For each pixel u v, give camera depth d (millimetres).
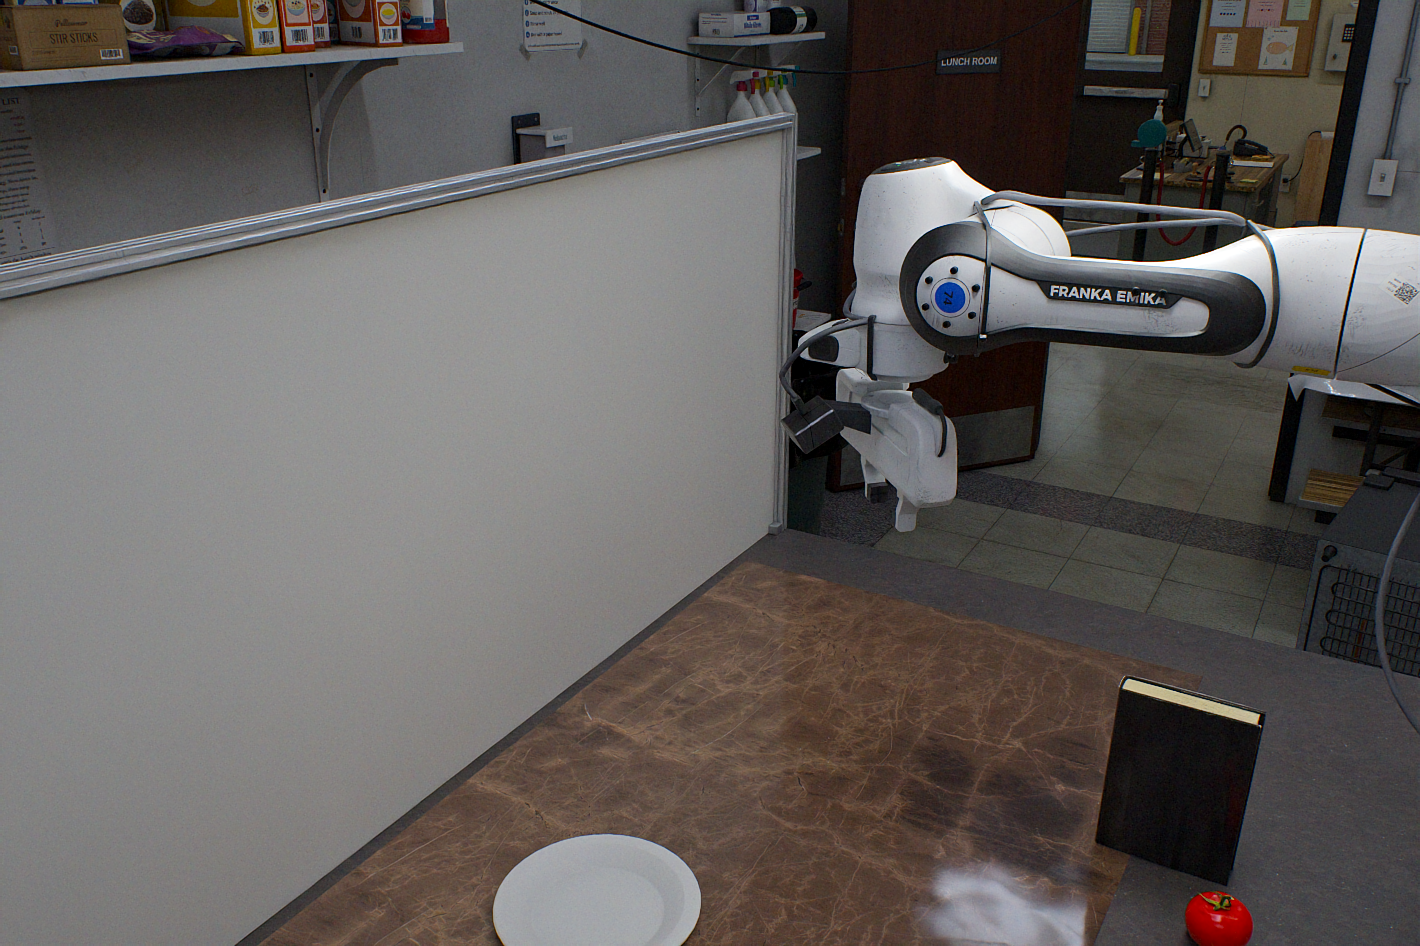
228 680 1256
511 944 1308
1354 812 1551
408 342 1388
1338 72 8413
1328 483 3625
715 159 1893
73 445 1058
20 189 2057
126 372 1089
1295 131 8655
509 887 1389
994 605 2056
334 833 1437
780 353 2201
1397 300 845
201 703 1231
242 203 2450
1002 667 1870
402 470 1420
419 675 1516
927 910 1384
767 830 1513
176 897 1251
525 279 1548
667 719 1737
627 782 1602
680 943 1311
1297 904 1397
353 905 1389
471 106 2975
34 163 2069
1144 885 1425
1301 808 1558
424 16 2392
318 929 1355
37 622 1060
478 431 1525
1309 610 2868
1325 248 873
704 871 1444
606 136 3483
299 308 1244
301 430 1277
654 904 1389
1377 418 3697
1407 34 3951
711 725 1724
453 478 1500
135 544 1130
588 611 1824
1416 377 868
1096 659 1892
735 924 1363
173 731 1208
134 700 1162
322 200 2621
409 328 1385
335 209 1234
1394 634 2768
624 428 1814
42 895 1116
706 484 2068
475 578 1575
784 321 2176
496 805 1557
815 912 1381
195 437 1165
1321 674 1856
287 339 1238
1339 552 2788
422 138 2851
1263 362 902
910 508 1110
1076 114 9501
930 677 1843
